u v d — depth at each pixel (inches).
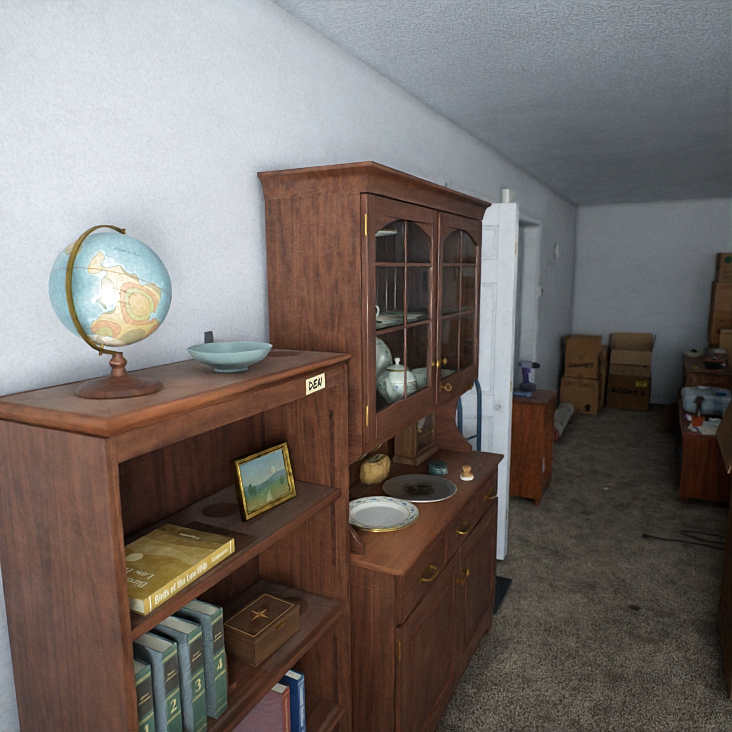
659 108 112.06
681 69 89.93
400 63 86.29
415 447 97.63
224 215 61.53
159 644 43.11
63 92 44.54
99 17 46.83
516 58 84.62
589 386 262.90
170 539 48.28
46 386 44.97
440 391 84.84
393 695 67.81
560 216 247.66
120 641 36.77
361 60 84.92
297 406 63.52
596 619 111.07
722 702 89.61
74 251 37.34
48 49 43.26
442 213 80.47
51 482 37.57
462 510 84.51
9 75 40.88
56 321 45.33
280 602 59.29
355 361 63.86
